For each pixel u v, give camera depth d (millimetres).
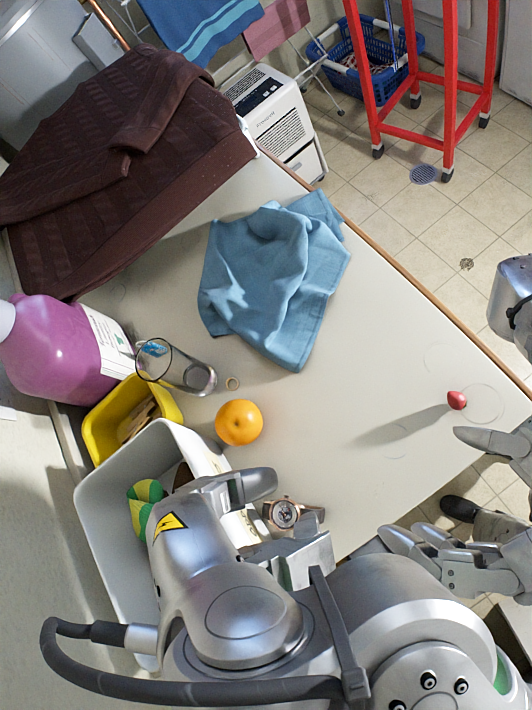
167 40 1198
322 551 194
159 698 78
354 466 514
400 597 103
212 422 615
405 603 100
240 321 638
